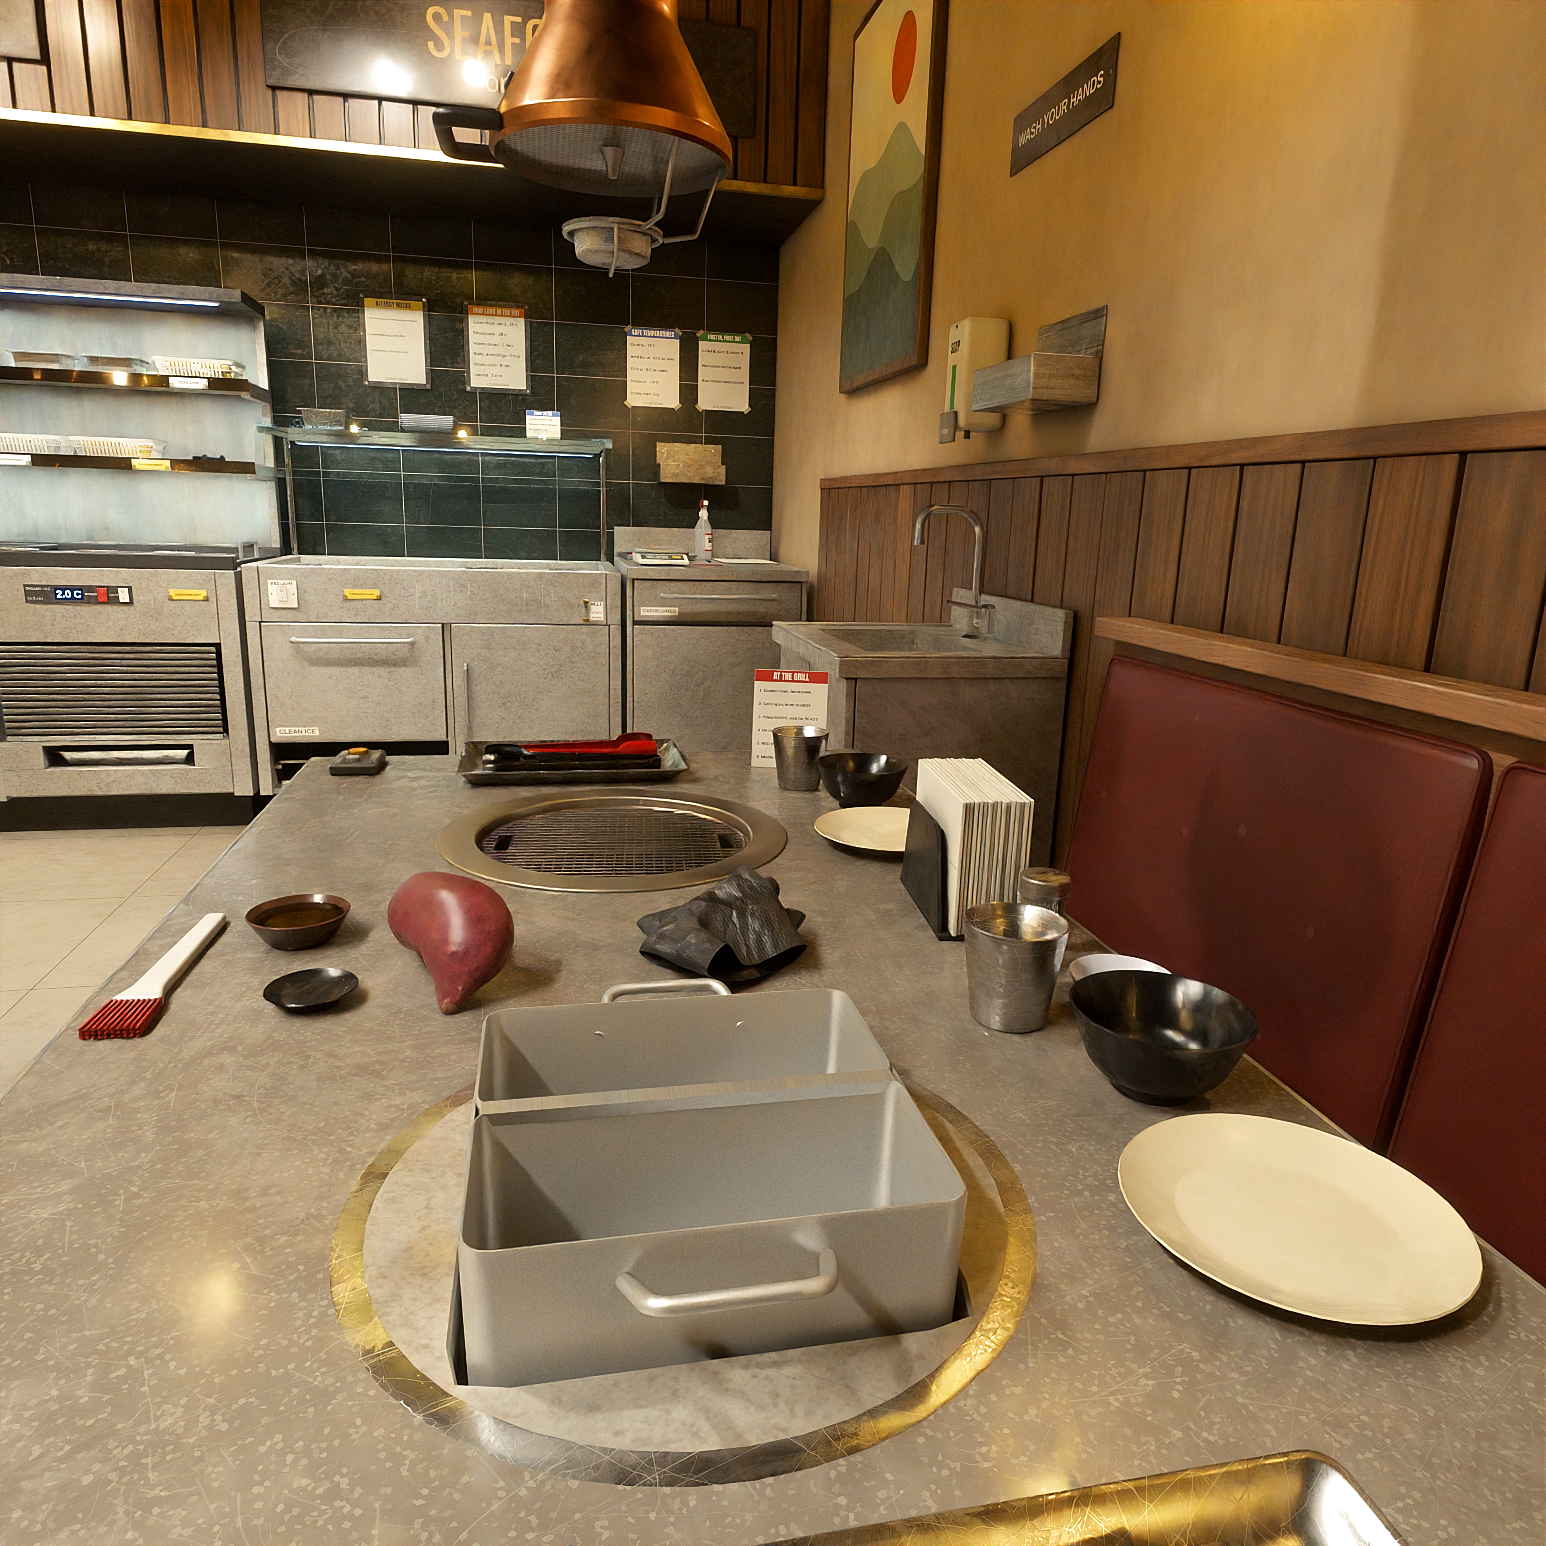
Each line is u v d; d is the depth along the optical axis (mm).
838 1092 578
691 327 4357
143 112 3212
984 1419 438
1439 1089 1046
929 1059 727
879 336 2996
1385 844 1140
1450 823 1068
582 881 1041
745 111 3539
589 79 934
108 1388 439
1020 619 2115
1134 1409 445
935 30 2533
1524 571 1056
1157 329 1698
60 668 3387
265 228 3964
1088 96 1886
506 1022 649
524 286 4192
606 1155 558
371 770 1423
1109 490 1823
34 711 3404
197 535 4008
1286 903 1275
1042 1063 727
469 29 3321
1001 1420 438
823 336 3709
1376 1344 485
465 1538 380
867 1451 421
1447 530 1144
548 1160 552
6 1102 641
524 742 1561
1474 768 1050
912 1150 558
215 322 3859
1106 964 845
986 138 2331
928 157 2596
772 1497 400
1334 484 1306
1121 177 1794
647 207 3843
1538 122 1045
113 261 3889
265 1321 477
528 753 1471
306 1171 585
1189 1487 387
